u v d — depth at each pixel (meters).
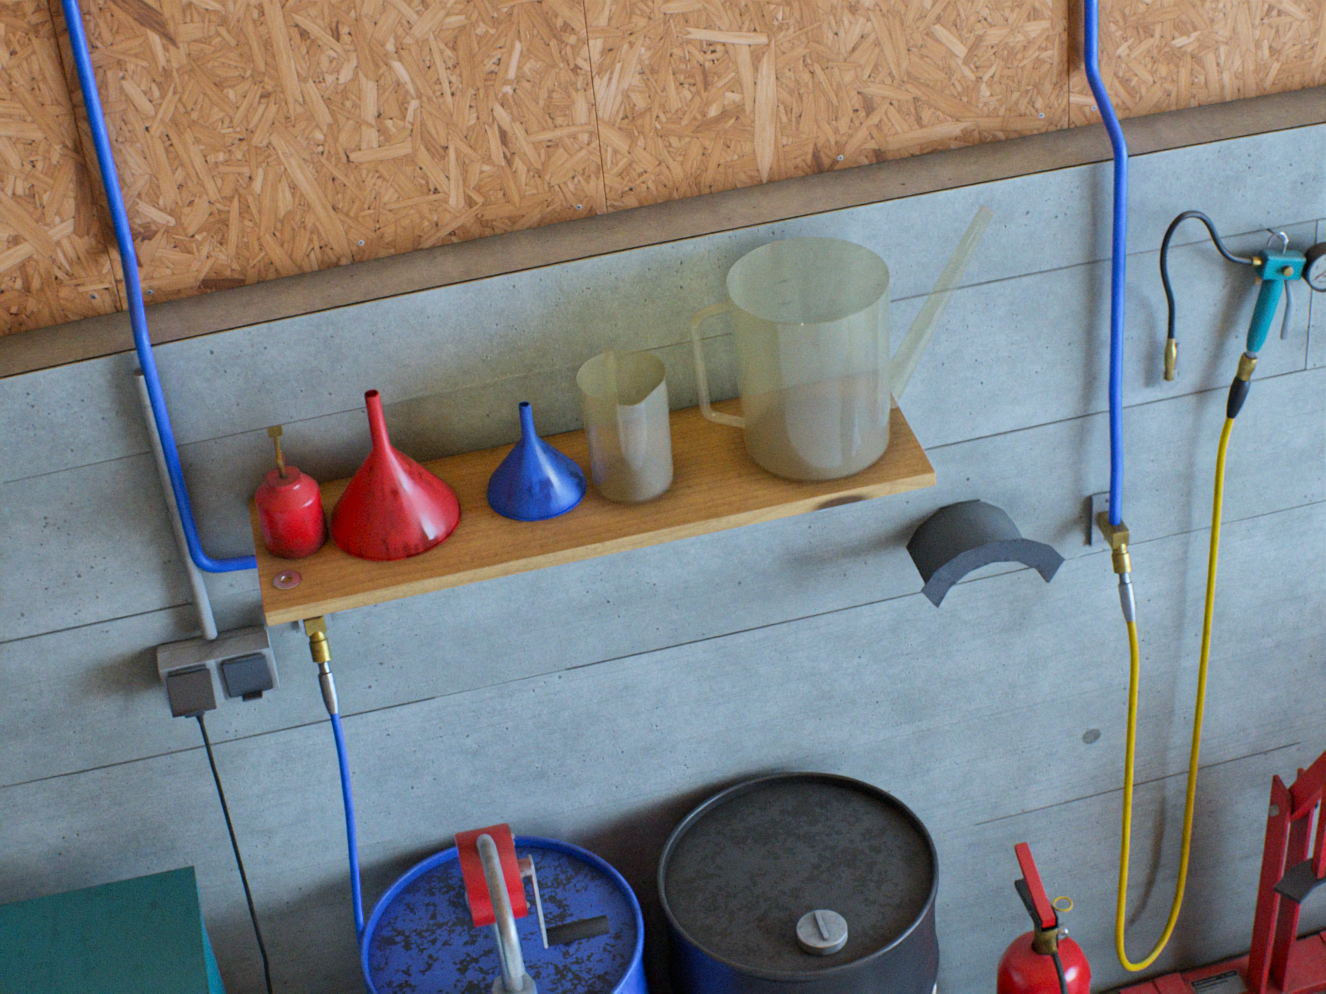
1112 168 2.988
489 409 2.990
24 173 2.753
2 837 3.221
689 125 2.928
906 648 3.395
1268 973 3.941
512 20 2.788
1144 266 3.092
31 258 2.822
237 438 2.928
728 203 2.971
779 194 2.978
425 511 2.860
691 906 3.280
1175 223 2.992
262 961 3.476
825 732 3.457
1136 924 3.895
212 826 3.295
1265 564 3.468
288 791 3.288
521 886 2.937
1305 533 3.450
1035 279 3.065
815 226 2.940
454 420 2.988
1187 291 3.133
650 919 3.608
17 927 3.120
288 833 3.335
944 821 3.630
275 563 2.868
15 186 2.760
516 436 3.024
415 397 2.952
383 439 2.832
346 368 2.904
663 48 2.856
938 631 3.390
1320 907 3.995
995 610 3.392
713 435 3.001
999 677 3.473
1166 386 3.198
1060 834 3.713
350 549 2.867
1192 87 3.060
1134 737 3.421
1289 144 3.028
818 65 2.918
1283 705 3.661
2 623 3.009
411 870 3.360
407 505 2.849
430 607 3.155
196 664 3.049
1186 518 3.375
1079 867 3.772
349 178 2.862
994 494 3.264
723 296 2.969
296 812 3.315
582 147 2.912
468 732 3.299
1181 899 3.814
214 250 2.876
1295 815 3.633
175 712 3.019
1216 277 3.131
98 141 2.727
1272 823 3.684
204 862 3.332
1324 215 3.110
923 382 3.122
